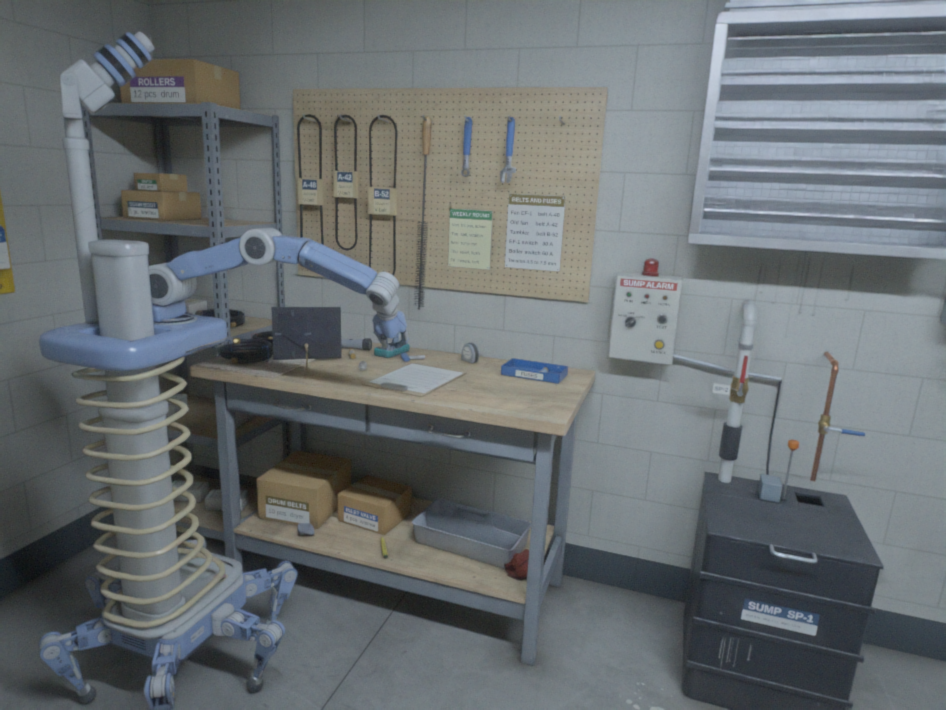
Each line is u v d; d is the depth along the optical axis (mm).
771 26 1841
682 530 2439
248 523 2472
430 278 2512
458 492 2721
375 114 2427
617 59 2128
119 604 1923
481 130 2311
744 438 2284
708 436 2324
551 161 2257
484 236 2398
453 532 2427
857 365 2111
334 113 2480
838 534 1895
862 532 1913
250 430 2664
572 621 2365
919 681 2141
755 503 2067
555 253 2327
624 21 2095
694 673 1996
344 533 2431
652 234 2222
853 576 1770
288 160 2612
